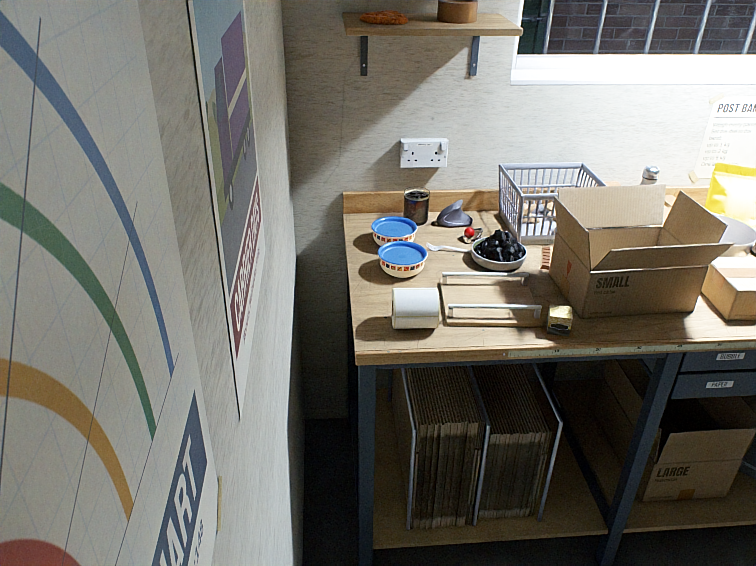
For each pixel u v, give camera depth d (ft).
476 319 4.986
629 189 5.457
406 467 6.373
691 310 5.201
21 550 0.652
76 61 0.838
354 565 6.448
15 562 0.639
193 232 1.572
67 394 0.778
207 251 1.751
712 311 5.223
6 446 0.628
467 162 6.571
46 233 0.732
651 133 6.584
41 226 0.720
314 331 7.512
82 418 0.822
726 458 6.259
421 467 5.754
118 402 0.965
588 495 6.570
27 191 0.688
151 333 1.156
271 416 3.522
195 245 1.591
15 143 0.664
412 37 5.879
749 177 6.410
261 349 3.096
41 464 0.702
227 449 1.992
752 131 6.668
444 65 6.037
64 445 0.764
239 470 2.238
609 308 5.067
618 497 5.994
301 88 6.031
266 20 3.969
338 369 7.843
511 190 6.721
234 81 2.370
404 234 5.986
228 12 2.265
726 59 6.682
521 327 4.974
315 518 6.924
